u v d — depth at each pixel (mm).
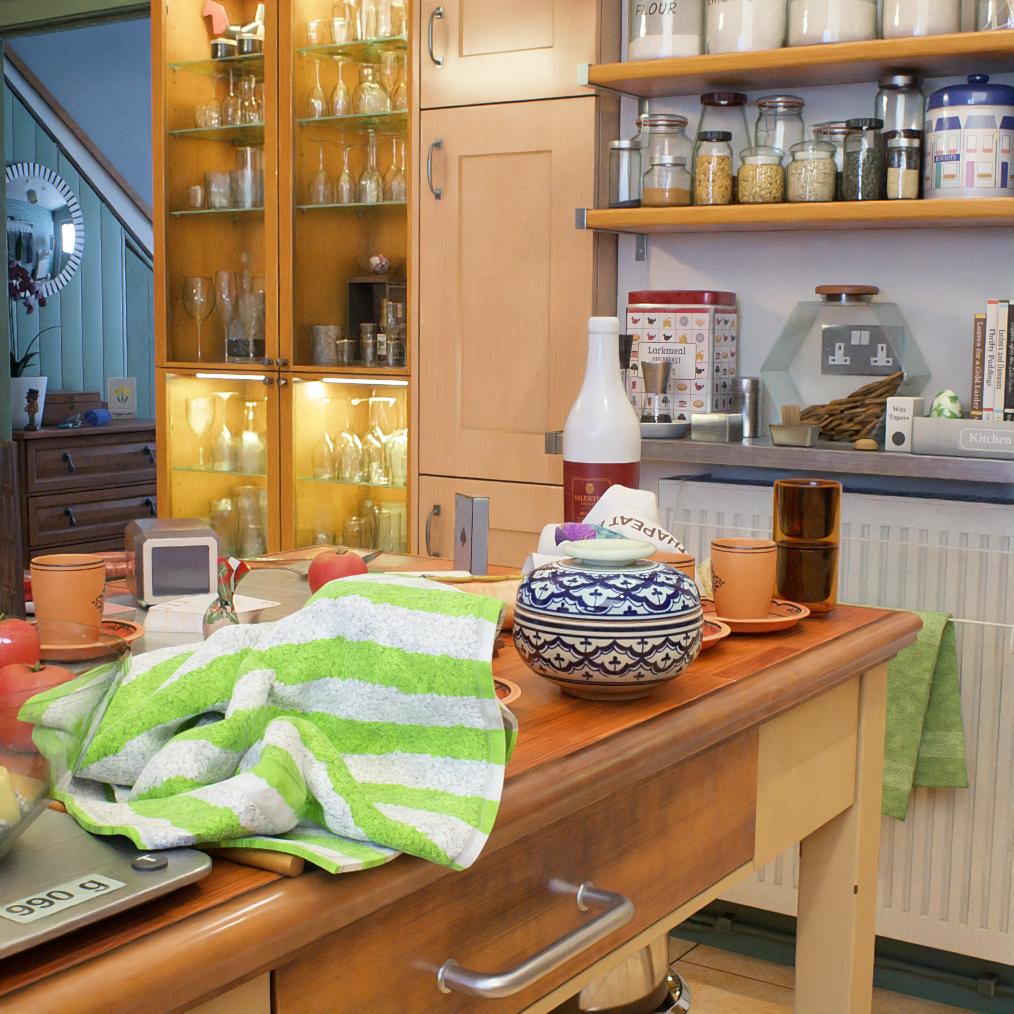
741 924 2872
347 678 877
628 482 1598
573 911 1042
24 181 5309
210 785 793
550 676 1135
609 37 2834
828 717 1411
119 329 5753
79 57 5497
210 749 822
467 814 840
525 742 1031
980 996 2648
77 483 5161
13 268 5042
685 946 2935
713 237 2804
